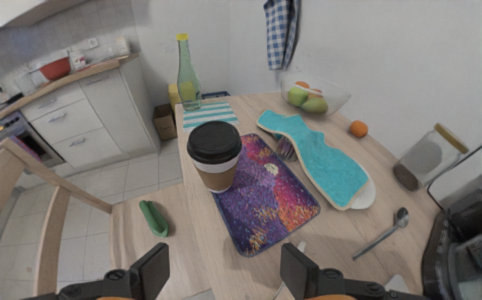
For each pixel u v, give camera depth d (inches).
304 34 18.67
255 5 25.93
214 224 7.06
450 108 5.18
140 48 36.74
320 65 18.66
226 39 46.03
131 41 33.69
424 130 8.15
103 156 38.43
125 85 27.96
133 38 33.30
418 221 6.02
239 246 6.19
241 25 35.38
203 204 7.88
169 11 31.81
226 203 7.91
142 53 38.46
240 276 5.22
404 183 8.39
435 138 7.16
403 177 8.84
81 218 28.50
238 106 16.96
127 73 28.37
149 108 46.77
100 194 35.36
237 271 5.39
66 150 29.91
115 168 43.53
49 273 4.61
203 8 34.73
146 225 16.22
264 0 22.59
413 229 5.70
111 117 31.63
